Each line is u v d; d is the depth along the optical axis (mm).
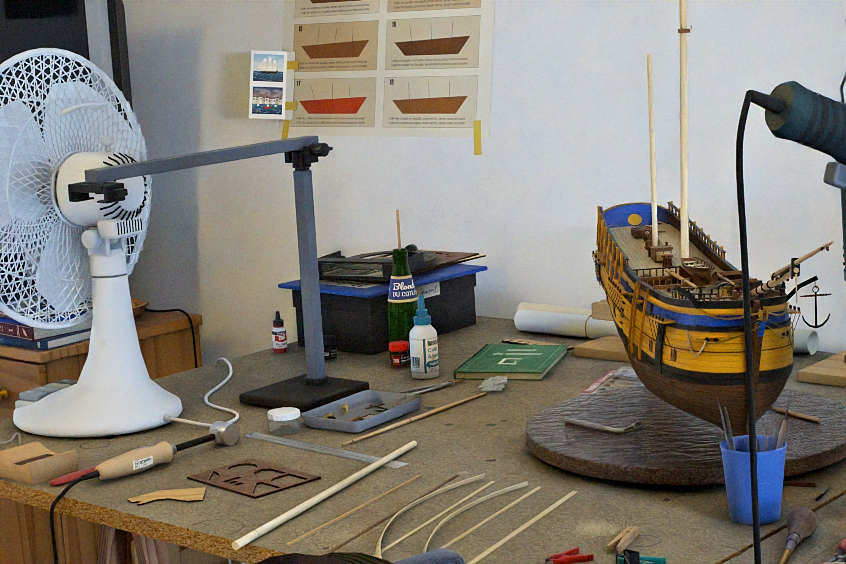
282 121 3620
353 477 2133
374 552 1858
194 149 3817
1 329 3399
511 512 1976
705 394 1952
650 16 2986
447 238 3313
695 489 2024
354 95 3476
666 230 2442
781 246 2818
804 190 2787
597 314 2803
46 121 2522
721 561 1766
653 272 2263
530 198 3173
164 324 3548
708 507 1950
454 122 3295
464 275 3102
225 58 3742
